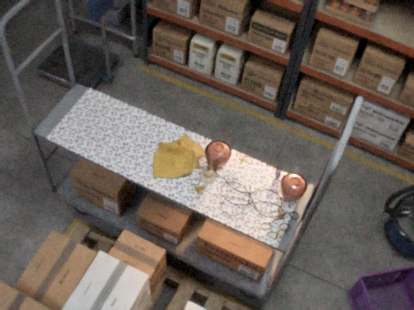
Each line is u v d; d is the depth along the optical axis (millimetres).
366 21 2826
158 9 3524
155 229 2807
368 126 3442
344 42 3020
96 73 3820
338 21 2898
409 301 2952
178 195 2331
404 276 2958
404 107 3136
